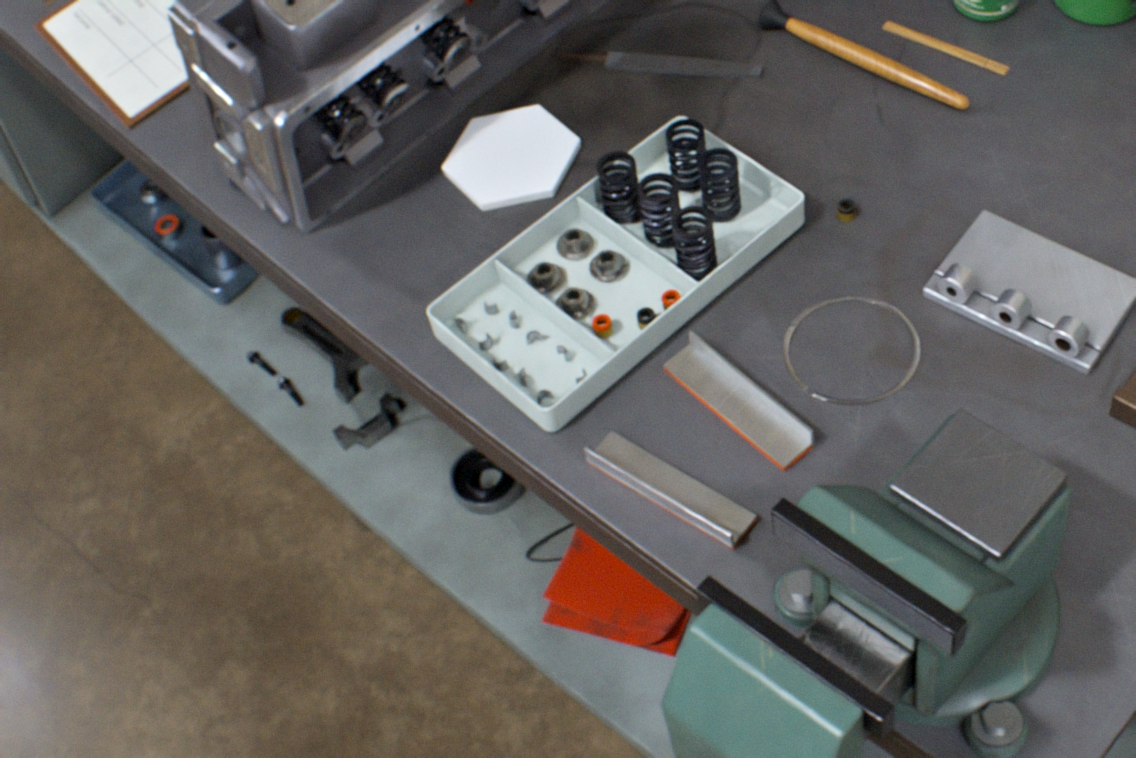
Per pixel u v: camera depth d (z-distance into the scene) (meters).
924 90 1.299
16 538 1.995
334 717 1.868
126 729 1.829
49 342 2.220
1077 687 0.977
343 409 1.905
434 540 1.793
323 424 1.889
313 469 1.847
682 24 1.358
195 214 1.250
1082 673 0.984
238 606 1.958
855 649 0.882
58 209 2.098
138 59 1.316
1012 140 1.280
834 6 1.379
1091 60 1.346
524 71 1.316
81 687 1.860
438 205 1.216
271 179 1.119
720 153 1.184
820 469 1.074
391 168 1.240
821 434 1.093
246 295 2.015
